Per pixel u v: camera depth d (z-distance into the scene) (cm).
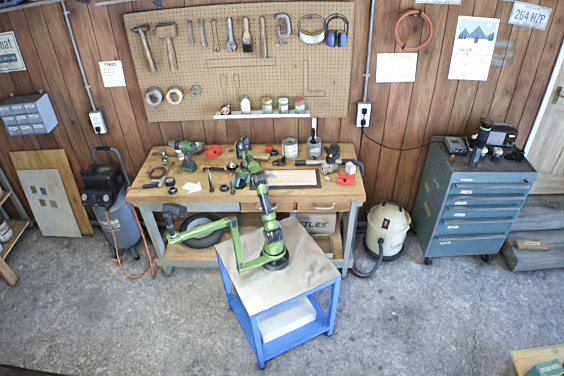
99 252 304.1
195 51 221.3
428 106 244.5
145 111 252.3
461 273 275.3
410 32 211.8
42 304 258.2
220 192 224.9
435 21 206.1
